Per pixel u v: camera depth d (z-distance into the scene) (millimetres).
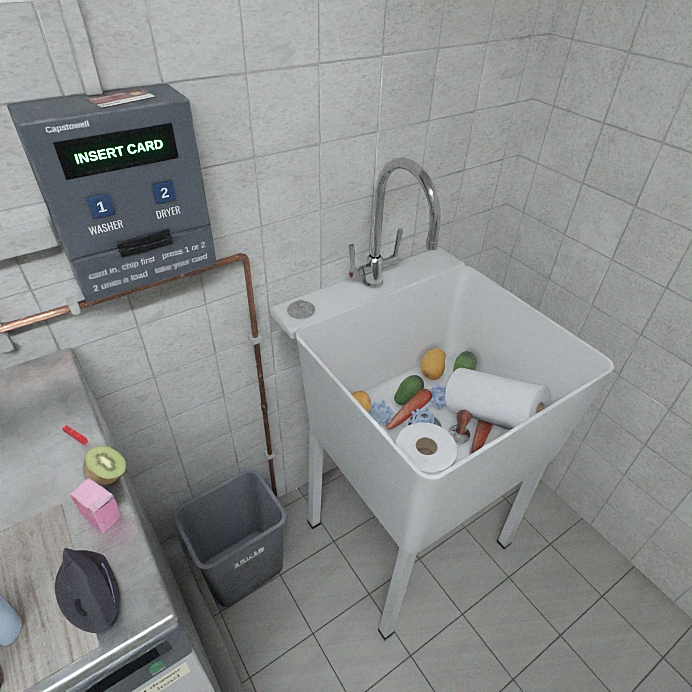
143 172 797
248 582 1497
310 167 1090
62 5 688
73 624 572
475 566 1635
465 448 1312
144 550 658
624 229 1278
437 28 1072
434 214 1016
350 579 1593
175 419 1292
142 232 852
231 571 1386
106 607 568
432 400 1393
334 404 1115
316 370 1125
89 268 836
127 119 742
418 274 1361
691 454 1342
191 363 1217
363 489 1184
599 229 1334
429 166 1289
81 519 688
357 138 1116
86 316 995
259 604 1529
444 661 1428
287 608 1523
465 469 934
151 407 1223
